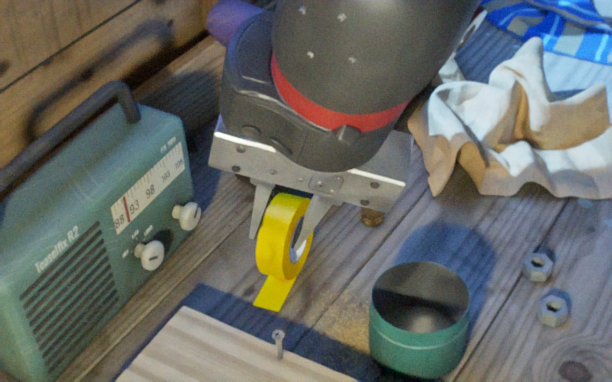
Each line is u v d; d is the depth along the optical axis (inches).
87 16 31.28
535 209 30.95
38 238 23.54
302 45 17.02
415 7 15.49
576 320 26.91
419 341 24.29
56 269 24.07
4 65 28.66
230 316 27.71
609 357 25.70
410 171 32.84
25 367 24.58
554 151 33.19
